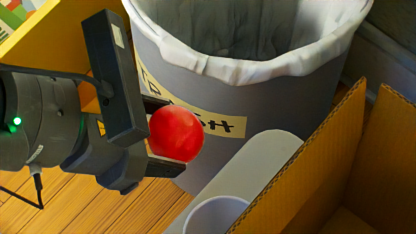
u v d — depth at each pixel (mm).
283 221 1148
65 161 1121
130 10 1691
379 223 1324
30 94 1052
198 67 1662
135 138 1043
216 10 2124
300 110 1846
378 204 1290
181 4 2038
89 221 2143
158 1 2010
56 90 1072
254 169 1382
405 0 1990
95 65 1068
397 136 1157
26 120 1047
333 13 1905
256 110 1790
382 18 2077
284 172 1069
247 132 1861
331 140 1132
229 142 1898
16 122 1041
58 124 1068
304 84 1760
